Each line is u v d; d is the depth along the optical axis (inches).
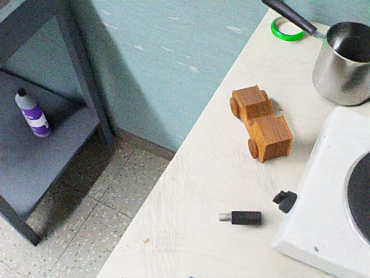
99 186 65.54
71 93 67.03
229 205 24.12
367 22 31.43
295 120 27.38
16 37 41.65
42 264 58.42
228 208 24.01
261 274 21.69
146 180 65.80
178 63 47.61
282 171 25.23
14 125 64.39
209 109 28.22
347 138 23.66
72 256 59.03
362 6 30.56
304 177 23.28
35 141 62.39
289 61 30.51
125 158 68.33
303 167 25.32
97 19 48.43
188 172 25.50
